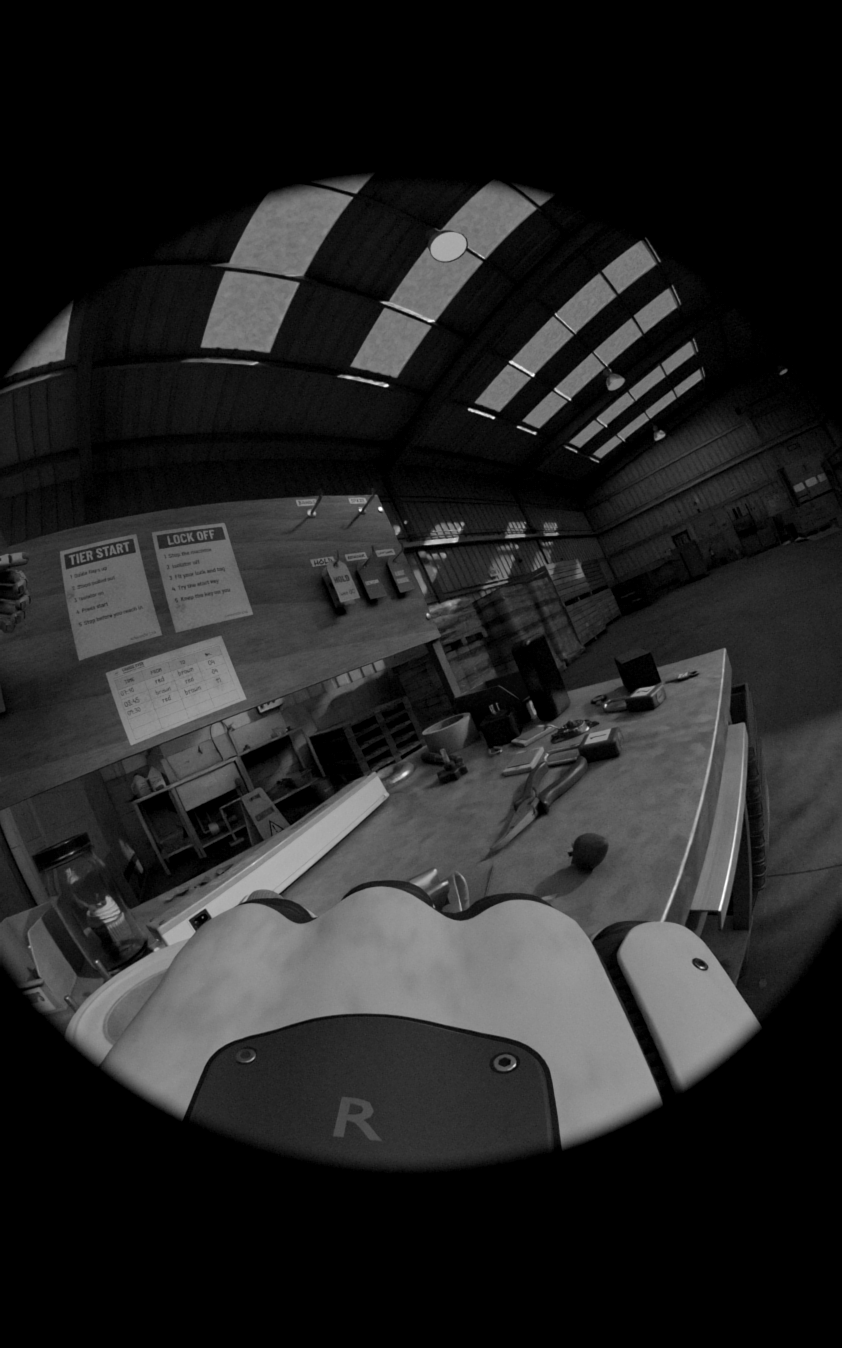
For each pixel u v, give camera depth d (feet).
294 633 2.284
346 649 2.480
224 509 2.187
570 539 40.804
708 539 36.296
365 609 2.660
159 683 1.736
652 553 42.627
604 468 43.226
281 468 19.406
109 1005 0.393
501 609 17.277
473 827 1.119
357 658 2.513
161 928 0.764
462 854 0.982
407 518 24.154
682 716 1.134
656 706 1.332
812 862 1.885
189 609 1.922
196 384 12.053
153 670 1.731
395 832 1.336
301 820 1.457
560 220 8.109
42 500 11.153
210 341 10.461
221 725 14.255
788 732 3.859
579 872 0.683
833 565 9.376
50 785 1.272
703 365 23.643
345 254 8.930
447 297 12.901
